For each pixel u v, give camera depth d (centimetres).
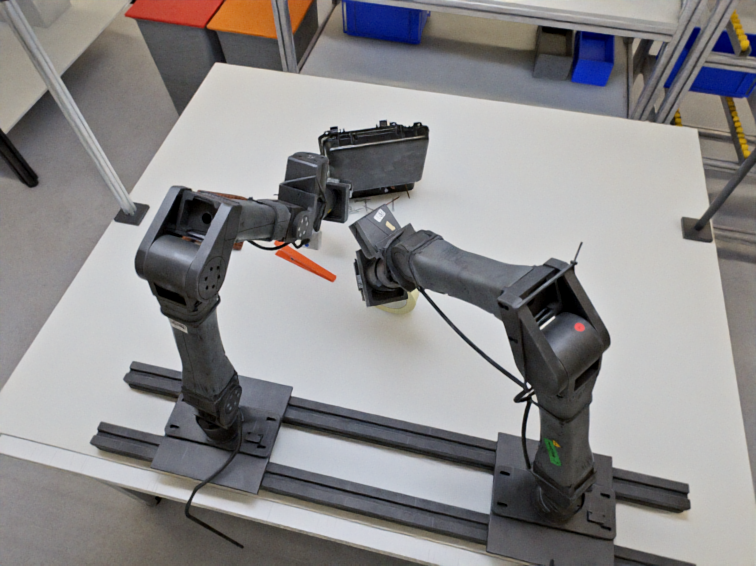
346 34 202.8
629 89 184.9
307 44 212.1
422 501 83.4
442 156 131.9
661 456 90.9
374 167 108.4
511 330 55.4
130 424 94.8
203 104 143.8
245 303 108.7
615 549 79.5
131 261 114.8
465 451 87.7
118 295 110.0
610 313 106.6
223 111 142.1
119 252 116.2
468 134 136.3
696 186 125.6
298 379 99.3
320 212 90.8
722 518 85.4
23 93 229.4
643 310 107.0
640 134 135.8
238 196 121.1
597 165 129.8
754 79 199.2
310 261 111.5
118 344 103.7
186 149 134.1
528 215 121.1
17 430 94.4
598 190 125.2
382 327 105.3
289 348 102.9
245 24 194.0
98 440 89.2
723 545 83.3
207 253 59.5
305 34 207.3
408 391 97.8
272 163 131.1
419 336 104.1
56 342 104.1
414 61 192.9
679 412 95.2
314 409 92.0
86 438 93.5
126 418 95.4
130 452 88.1
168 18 196.6
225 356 77.0
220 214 60.8
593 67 179.2
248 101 144.4
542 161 130.7
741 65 144.0
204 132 137.6
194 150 133.9
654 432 93.2
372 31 198.8
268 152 133.3
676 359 100.9
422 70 189.9
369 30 198.8
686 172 128.2
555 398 58.1
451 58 193.8
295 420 91.6
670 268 112.6
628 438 92.7
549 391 55.9
